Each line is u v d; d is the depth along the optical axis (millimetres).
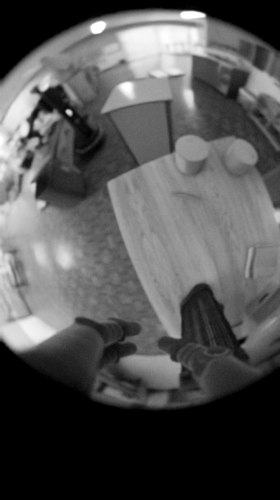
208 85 1438
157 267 447
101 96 1914
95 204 1392
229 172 448
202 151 363
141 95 469
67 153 1413
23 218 1832
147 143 859
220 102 1332
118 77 2098
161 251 454
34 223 1659
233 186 438
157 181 495
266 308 248
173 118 1399
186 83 1537
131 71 2090
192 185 469
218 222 432
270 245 344
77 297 1269
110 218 1329
